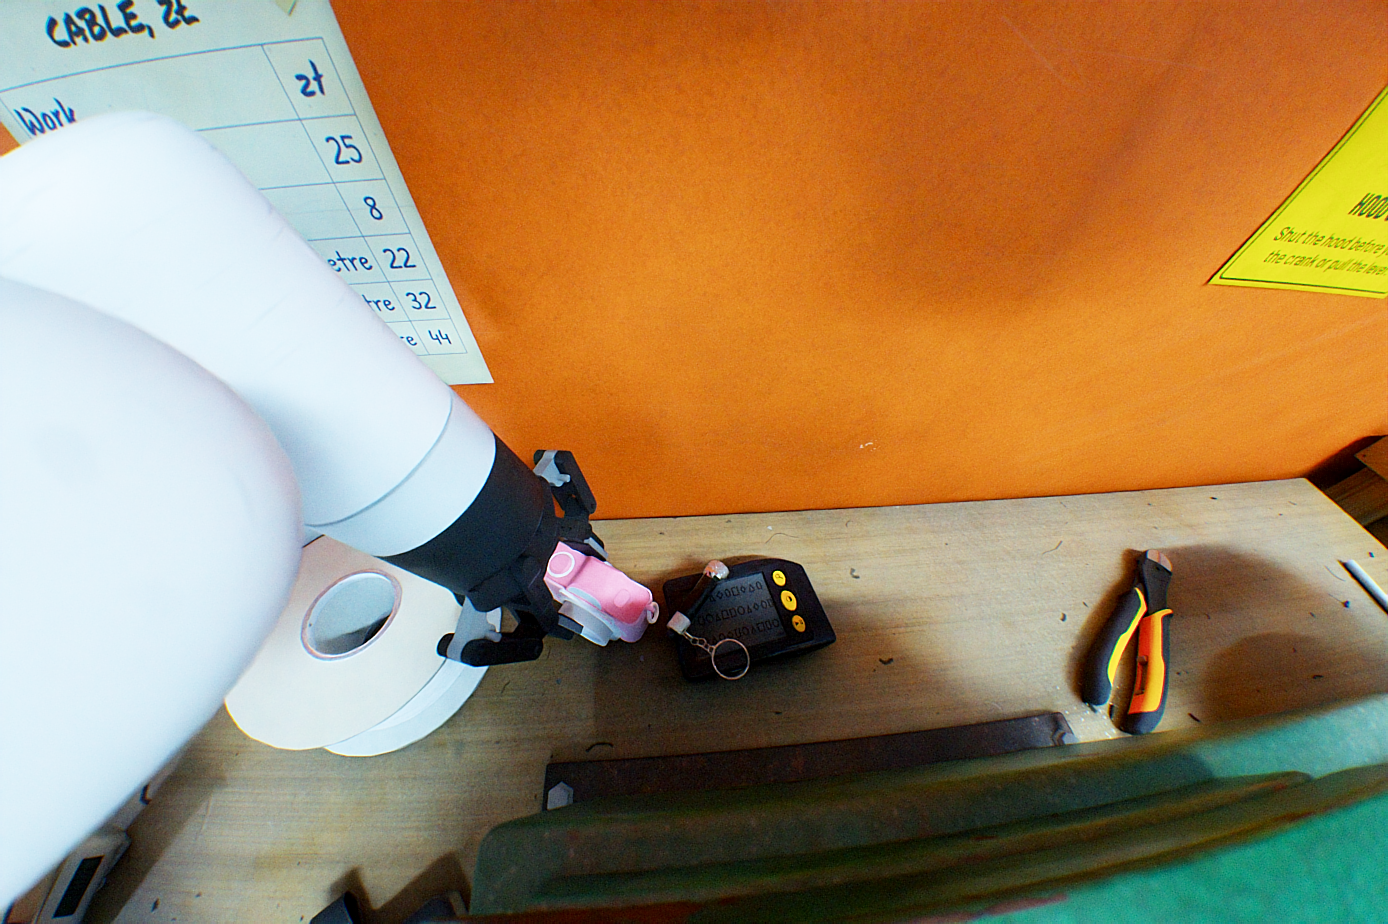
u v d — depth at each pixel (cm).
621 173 18.3
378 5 13.5
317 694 22.7
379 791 24.7
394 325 23.2
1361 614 33.2
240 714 21.7
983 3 14.5
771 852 9.8
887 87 16.5
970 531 39.2
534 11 14.1
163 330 8.1
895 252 22.0
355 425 11.8
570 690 29.2
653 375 27.6
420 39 14.3
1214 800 8.5
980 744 26.7
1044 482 42.4
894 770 22.0
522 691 29.1
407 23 14.0
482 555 17.5
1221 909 5.4
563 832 10.0
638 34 14.8
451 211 19.0
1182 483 45.4
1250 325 27.5
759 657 28.5
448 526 15.6
